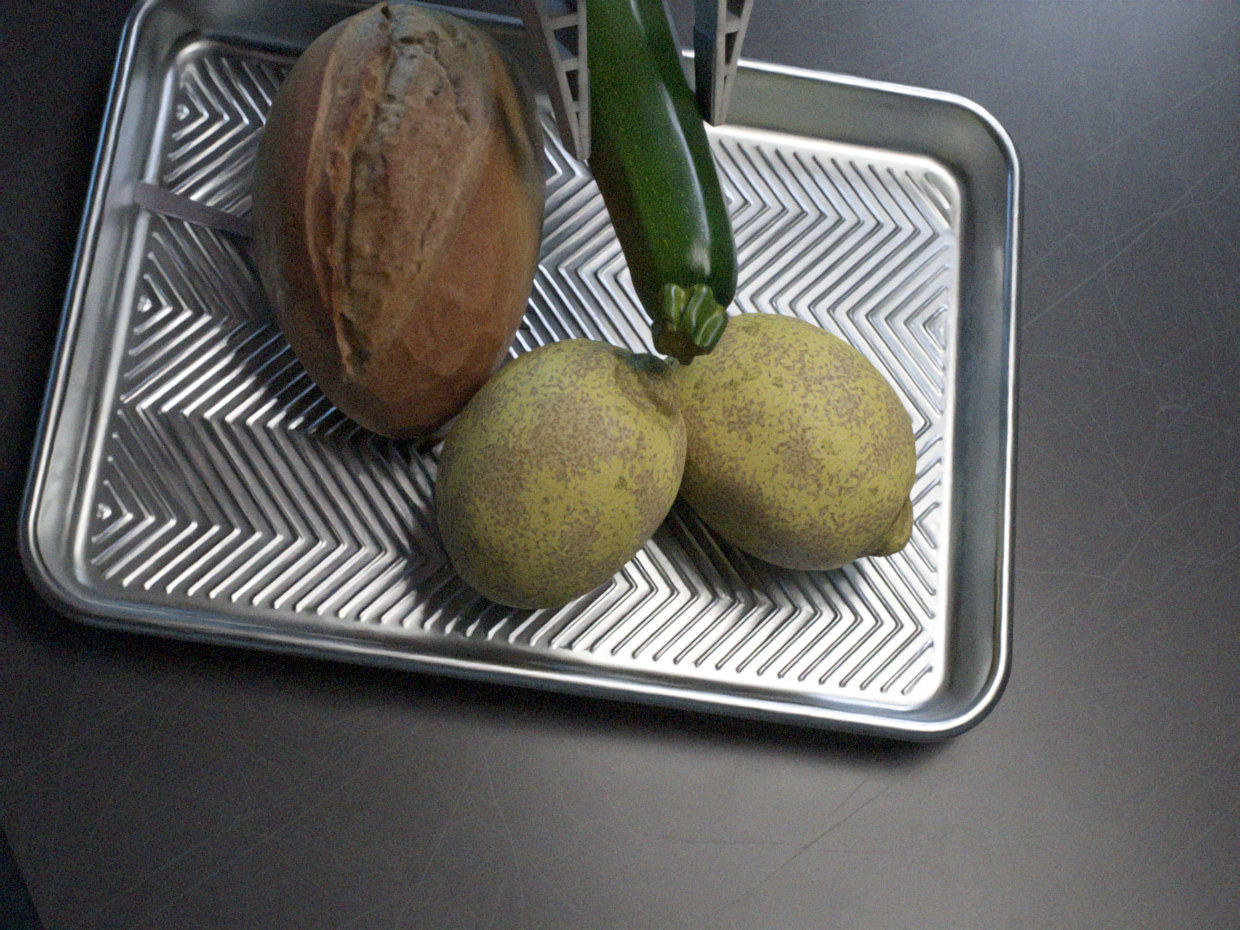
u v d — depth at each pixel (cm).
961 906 65.3
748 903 64.4
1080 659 68.8
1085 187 75.3
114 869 62.2
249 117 71.5
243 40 72.3
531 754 65.2
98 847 62.4
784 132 74.1
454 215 62.4
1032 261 73.9
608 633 66.7
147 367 67.8
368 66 63.7
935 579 69.0
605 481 60.0
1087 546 70.3
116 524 65.7
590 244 71.6
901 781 66.5
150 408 67.3
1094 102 76.6
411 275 62.3
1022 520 70.3
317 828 63.4
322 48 64.7
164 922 61.9
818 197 73.5
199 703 64.3
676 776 65.5
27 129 70.3
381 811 63.9
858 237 73.1
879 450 63.1
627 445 60.1
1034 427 71.6
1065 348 72.8
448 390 64.2
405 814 64.0
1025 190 74.9
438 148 62.7
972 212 73.8
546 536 60.6
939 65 76.2
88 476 66.2
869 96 72.5
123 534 65.7
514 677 63.2
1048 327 73.0
